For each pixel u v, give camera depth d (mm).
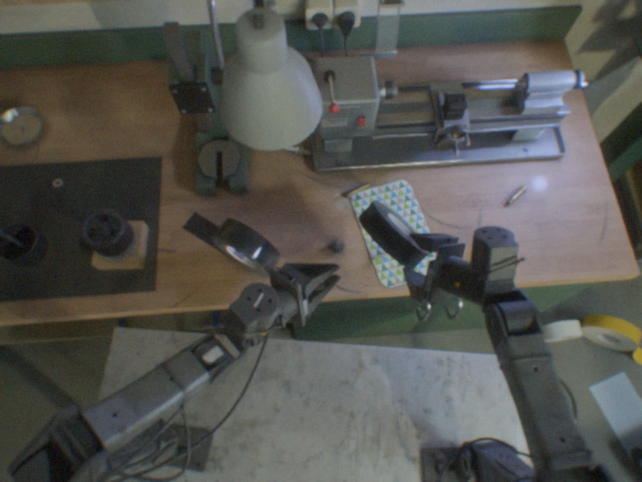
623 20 1340
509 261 724
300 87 655
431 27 1283
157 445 821
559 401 631
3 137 1205
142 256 1095
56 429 608
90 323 1701
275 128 673
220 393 1025
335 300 1122
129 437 648
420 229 1148
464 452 878
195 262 1115
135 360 1047
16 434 1719
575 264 1126
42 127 1218
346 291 1095
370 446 993
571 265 1125
